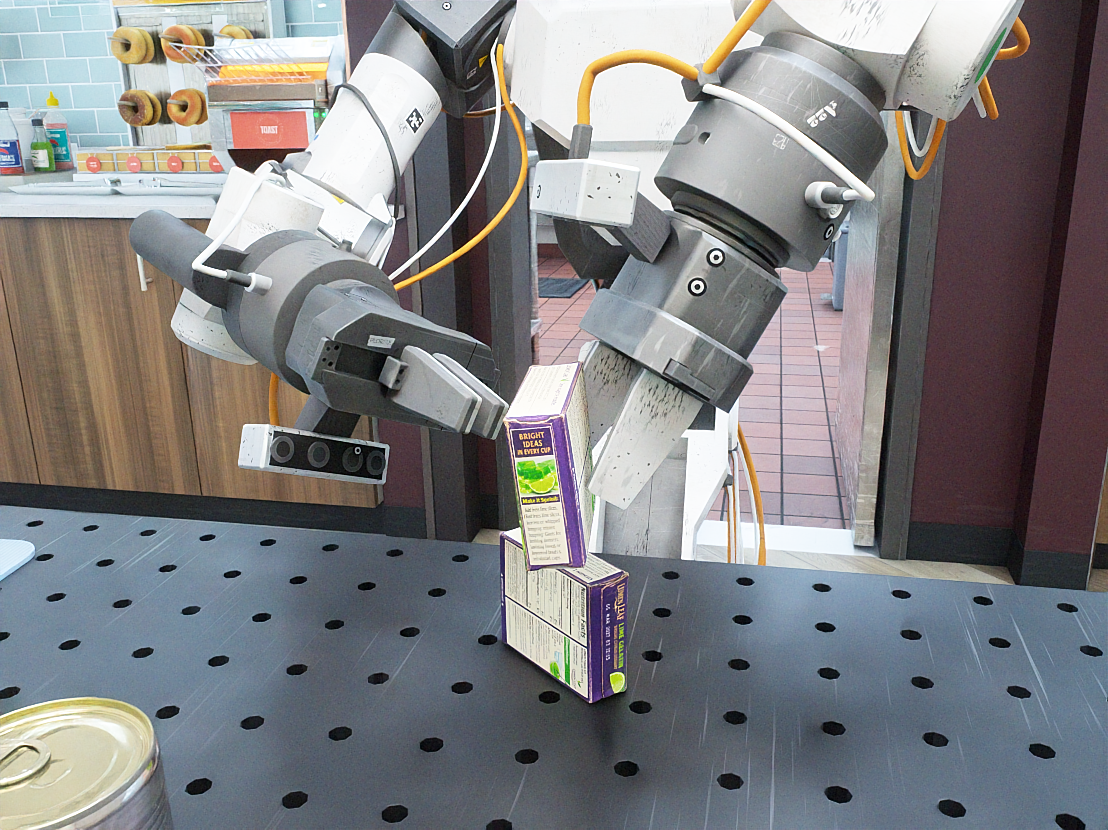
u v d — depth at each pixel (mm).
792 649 590
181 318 653
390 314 532
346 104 940
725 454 983
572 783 479
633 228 453
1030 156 2114
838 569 2392
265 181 636
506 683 561
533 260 3813
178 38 2855
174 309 2496
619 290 492
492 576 686
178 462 2632
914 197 2175
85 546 745
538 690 554
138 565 712
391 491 2546
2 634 626
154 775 331
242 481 2608
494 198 2371
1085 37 1978
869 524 2479
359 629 621
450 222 950
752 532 2602
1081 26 2008
